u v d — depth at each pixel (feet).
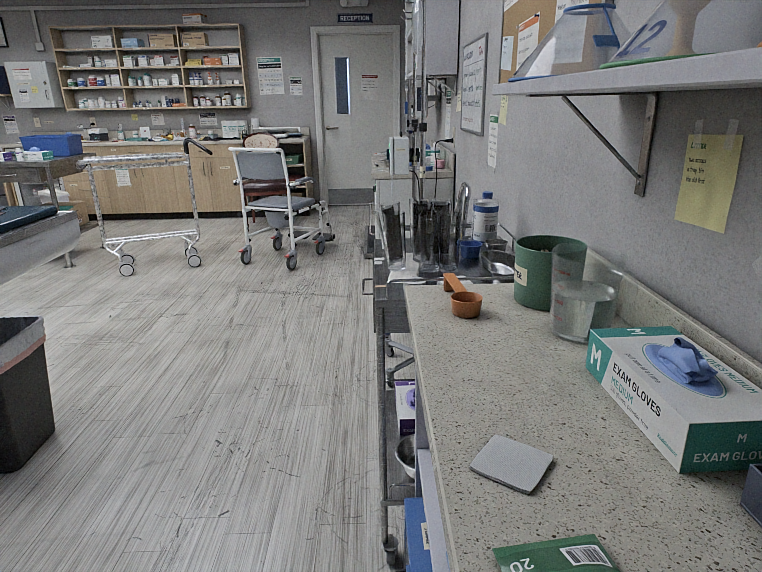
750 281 2.179
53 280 13.505
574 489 1.795
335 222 19.389
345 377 8.474
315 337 9.937
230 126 20.186
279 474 6.295
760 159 2.109
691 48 1.434
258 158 13.134
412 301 3.498
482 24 7.225
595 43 2.466
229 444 6.867
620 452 1.977
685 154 2.609
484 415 2.223
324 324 10.510
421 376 2.557
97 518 5.686
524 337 2.940
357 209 21.648
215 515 5.690
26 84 19.608
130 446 6.870
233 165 19.662
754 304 2.159
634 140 3.111
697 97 2.505
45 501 5.949
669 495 1.762
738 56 1.082
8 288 12.973
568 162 4.163
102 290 12.703
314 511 5.716
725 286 2.334
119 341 9.935
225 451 6.731
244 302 11.757
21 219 5.933
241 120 20.758
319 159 21.526
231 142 19.339
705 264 2.471
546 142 4.677
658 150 2.853
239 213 14.006
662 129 2.810
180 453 6.711
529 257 3.235
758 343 2.142
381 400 4.346
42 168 13.767
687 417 1.824
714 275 2.407
